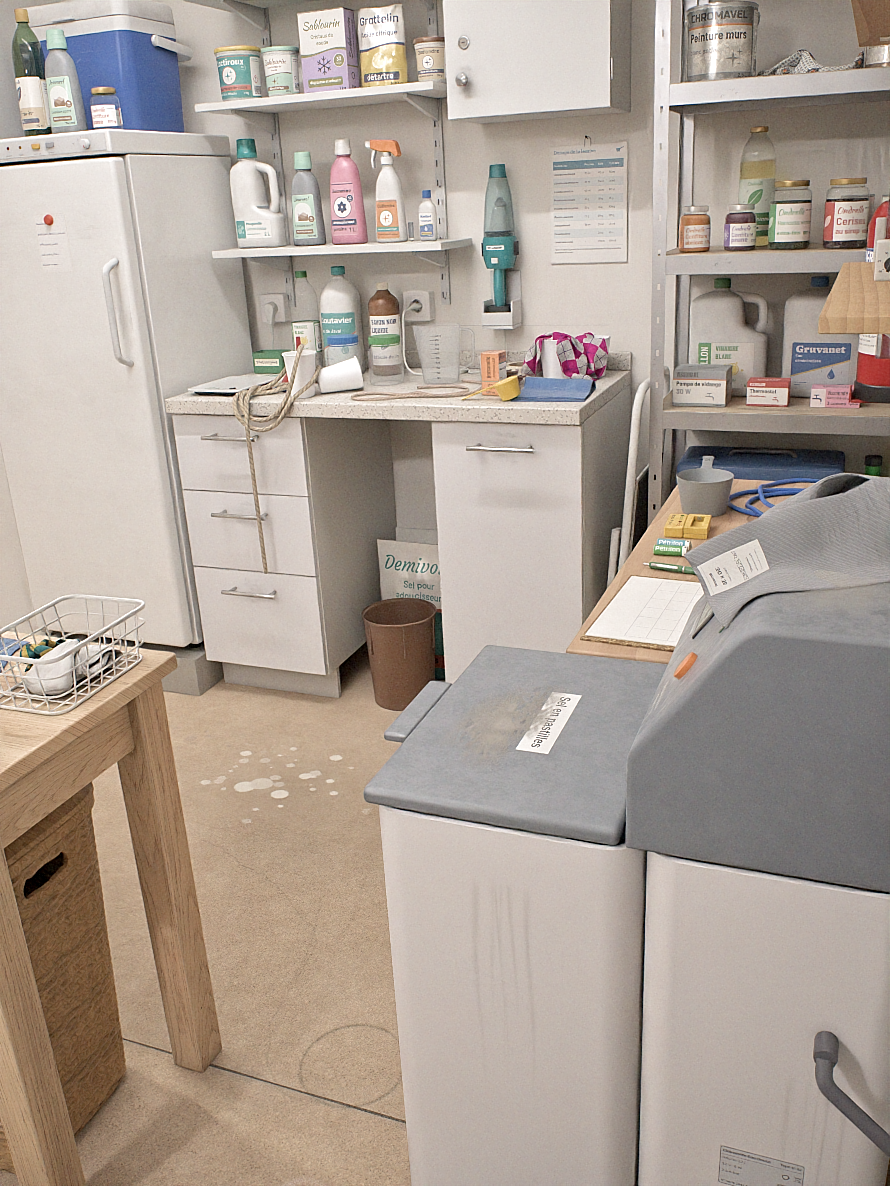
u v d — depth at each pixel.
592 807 0.841
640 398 2.446
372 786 0.889
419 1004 0.951
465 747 0.944
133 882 2.238
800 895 0.768
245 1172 1.545
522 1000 0.903
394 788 0.884
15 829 1.306
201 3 2.748
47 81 2.601
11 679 1.467
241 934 2.060
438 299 2.990
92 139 2.540
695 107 2.562
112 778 2.658
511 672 1.087
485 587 2.645
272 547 2.843
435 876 0.890
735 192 2.607
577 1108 0.925
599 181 2.712
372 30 2.636
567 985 0.879
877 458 2.610
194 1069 1.733
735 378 2.606
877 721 0.701
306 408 2.630
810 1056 0.815
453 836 0.868
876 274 1.325
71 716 1.349
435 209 2.766
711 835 0.778
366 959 1.975
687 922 0.813
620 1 2.438
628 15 2.523
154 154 2.707
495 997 0.914
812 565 0.811
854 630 0.697
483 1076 0.953
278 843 2.351
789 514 0.827
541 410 2.406
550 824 0.829
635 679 1.057
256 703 3.022
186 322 2.878
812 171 2.528
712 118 2.568
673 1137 0.895
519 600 2.622
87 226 2.633
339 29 2.654
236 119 3.022
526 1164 0.973
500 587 2.629
